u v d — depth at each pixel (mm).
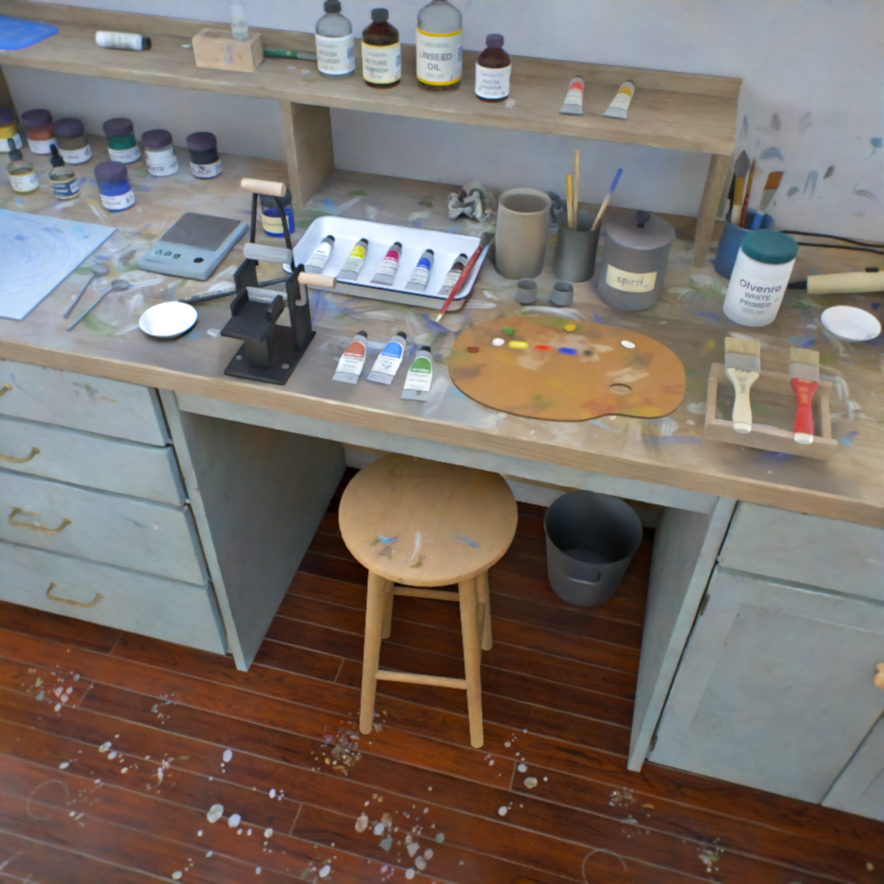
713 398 1274
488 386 1301
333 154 1793
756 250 1343
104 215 1665
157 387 1360
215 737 1857
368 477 1584
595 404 1273
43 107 1938
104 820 1731
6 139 1821
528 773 1805
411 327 1416
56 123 1777
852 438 1232
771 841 1712
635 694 1938
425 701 1921
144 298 1468
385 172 1820
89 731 1866
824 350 1379
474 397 1283
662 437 1230
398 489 1563
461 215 1678
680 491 1256
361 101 1494
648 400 1281
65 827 1721
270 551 1969
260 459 1809
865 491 1158
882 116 1500
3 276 1500
